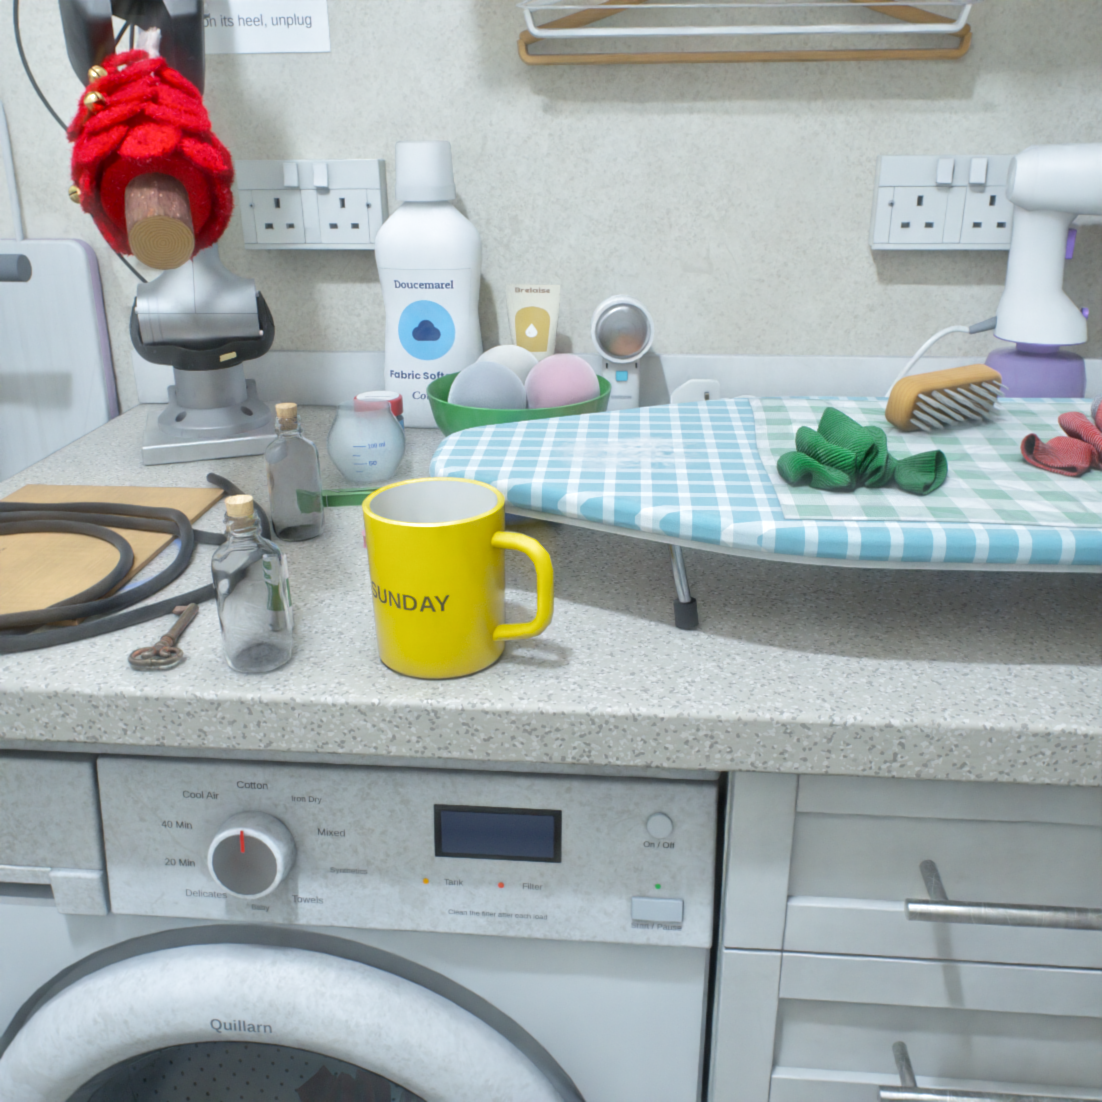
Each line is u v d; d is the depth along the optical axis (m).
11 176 1.084
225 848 0.649
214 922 0.703
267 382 1.154
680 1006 0.694
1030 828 0.608
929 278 1.062
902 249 1.023
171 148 0.493
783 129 1.022
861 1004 0.669
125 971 0.699
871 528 0.564
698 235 1.066
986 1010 0.652
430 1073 0.678
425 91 1.038
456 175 1.066
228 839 0.648
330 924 0.680
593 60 0.988
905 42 0.984
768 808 0.609
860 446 0.618
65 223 1.121
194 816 0.671
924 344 1.003
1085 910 0.570
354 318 1.131
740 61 0.980
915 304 1.073
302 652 0.630
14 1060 0.723
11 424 1.169
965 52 0.958
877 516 0.578
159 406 1.167
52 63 1.060
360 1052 0.674
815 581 0.717
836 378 1.096
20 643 0.630
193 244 0.504
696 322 1.100
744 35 0.994
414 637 0.585
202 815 0.670
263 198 1.059
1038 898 0.626
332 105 1.051
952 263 1.054
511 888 0.662
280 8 1.020
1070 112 0.993
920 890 0.631
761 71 1.004
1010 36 0.974
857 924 0.636
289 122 1.061
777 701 0.572
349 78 1.040
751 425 0.751
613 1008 0.700
